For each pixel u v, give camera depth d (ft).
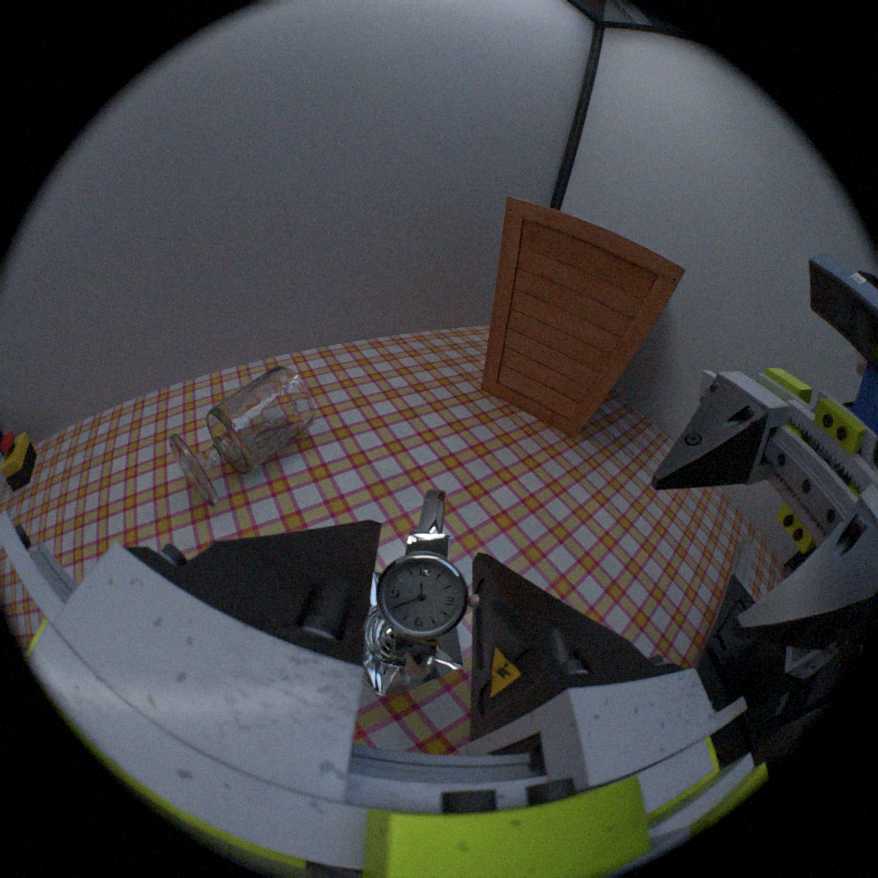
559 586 0.973
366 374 1.655
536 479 1.333
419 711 0.617
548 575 1.001
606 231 0.952
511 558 1.032
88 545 0.579
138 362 1.073
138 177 0.510
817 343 0.781
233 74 0.405
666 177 1.205
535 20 0.554
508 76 0.992
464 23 0.570
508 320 1.446
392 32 0.547
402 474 1.215
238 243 1.098
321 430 1.295
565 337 1.341
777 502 1.207
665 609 0.924
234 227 1.031
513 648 0.195
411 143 1.187
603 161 1.492
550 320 1.334
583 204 1.799
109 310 0.802
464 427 1.491
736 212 0.937
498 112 1.209
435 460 1.303
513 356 1.549
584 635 0.200
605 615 0.901
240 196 0.942
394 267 1.713
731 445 0.301
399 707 0.617
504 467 1.350
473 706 0.199
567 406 1.538
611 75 0.926
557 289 1.230
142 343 1.039
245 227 1.067
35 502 0.494
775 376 0.331
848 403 0.189
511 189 1.709
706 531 1.272
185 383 1.323
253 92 0.557
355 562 0.219
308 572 0.179
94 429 0.925
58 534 0.510
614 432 1.743
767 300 1.018
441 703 0.643
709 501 1.461
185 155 0.608
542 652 0.168
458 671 0.722
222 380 1.399
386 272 1.707
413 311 2.013
